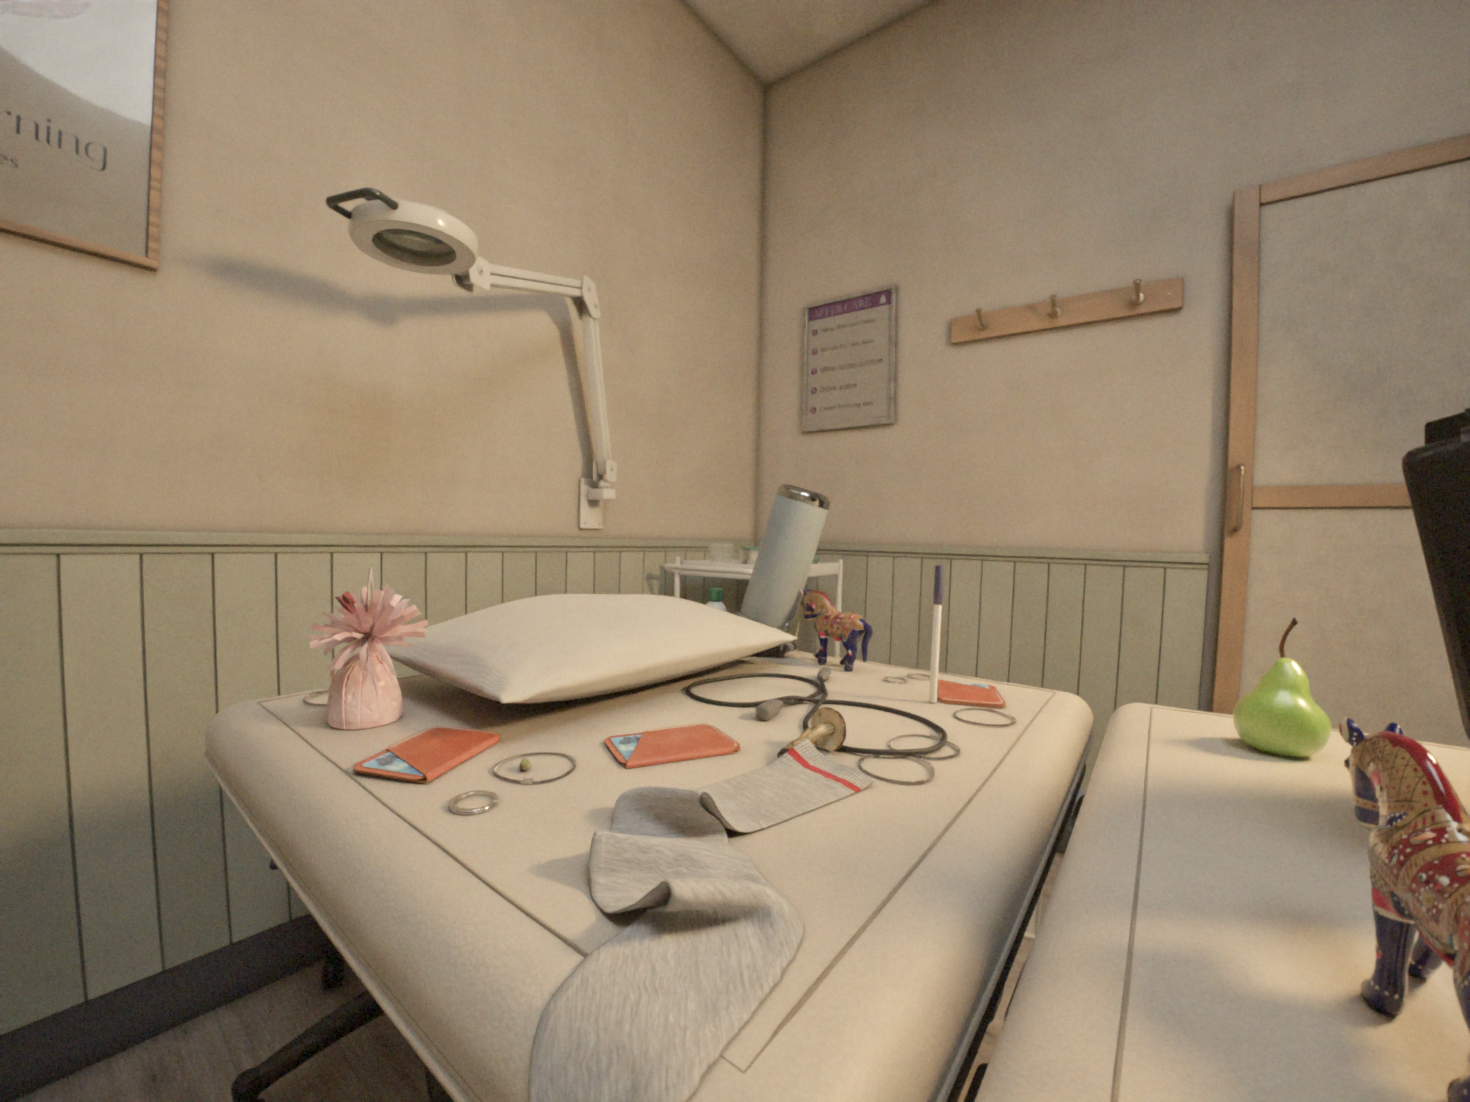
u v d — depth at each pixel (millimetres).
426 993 234
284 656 1050
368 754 430
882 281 1915
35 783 793
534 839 317
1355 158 1200
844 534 2027
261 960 1028
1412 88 1139
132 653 877
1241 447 1312
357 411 1139
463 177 1278
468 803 358
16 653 775
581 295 1393
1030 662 1655
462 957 235
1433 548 275
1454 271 1090
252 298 986
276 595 1040
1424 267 1116
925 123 1804
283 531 1048
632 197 1684
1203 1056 181
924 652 1850
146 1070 844
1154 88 1426
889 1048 199
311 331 1064
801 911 262
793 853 311
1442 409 1108
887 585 1924
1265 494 1287
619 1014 199
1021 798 398
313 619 1087
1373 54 1172
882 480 1937
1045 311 1596
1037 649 1642
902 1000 217
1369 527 1182
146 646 891
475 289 1322
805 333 2084
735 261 2087
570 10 1470
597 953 227
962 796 391
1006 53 1645
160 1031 910
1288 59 1260
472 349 1327
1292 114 1262
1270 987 210
